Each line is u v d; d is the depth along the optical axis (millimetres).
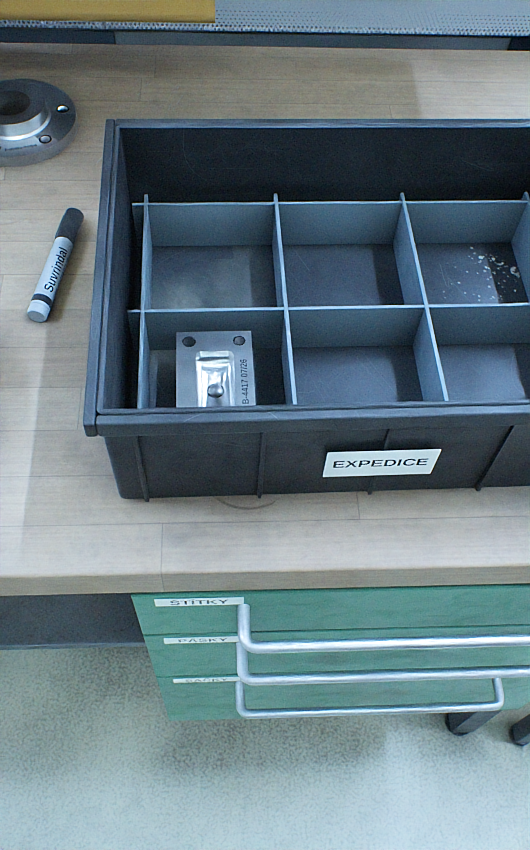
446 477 587
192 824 1269
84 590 583
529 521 594
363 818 1285
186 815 1276
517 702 976
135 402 631
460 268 723
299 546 576
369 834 1273
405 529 587
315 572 571
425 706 823
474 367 664
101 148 795
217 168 670
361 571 573
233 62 880
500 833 1282
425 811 1294
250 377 602
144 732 1340
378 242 733
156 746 1329
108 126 630
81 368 651
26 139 779
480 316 645
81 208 749
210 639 698
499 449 549
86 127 811
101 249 559
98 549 568
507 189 709
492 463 564
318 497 598
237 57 885
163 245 721
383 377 654
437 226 720
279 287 662
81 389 640
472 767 1333
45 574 557
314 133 646
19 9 690
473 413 499
